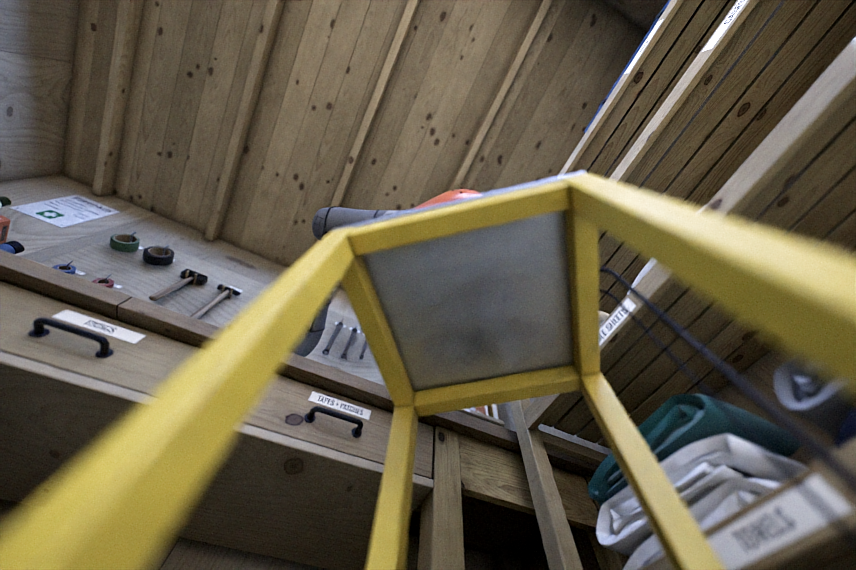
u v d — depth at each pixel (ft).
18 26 4.252
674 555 1.018
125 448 0.460
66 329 1.806
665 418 1.825
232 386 0.606
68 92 5.124
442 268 1.540
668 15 3.203
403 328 1.700
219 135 5.502
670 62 3.472
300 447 1.972
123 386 1.812
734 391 2.392
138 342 2.054
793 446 1.741
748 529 1.131
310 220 6.103
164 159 5.578
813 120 1.512
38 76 4.677
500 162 5.955
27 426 1.854
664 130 2.701
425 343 1.747
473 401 1.792
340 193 5.746
